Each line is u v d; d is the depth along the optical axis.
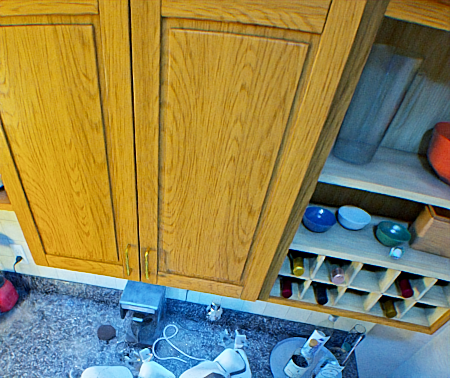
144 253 0.942
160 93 0.592
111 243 0.938
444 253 0.847
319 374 1.334
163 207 0.808
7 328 1.533
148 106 0.610
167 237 0.878
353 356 1.490
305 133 0.588
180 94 0.582
